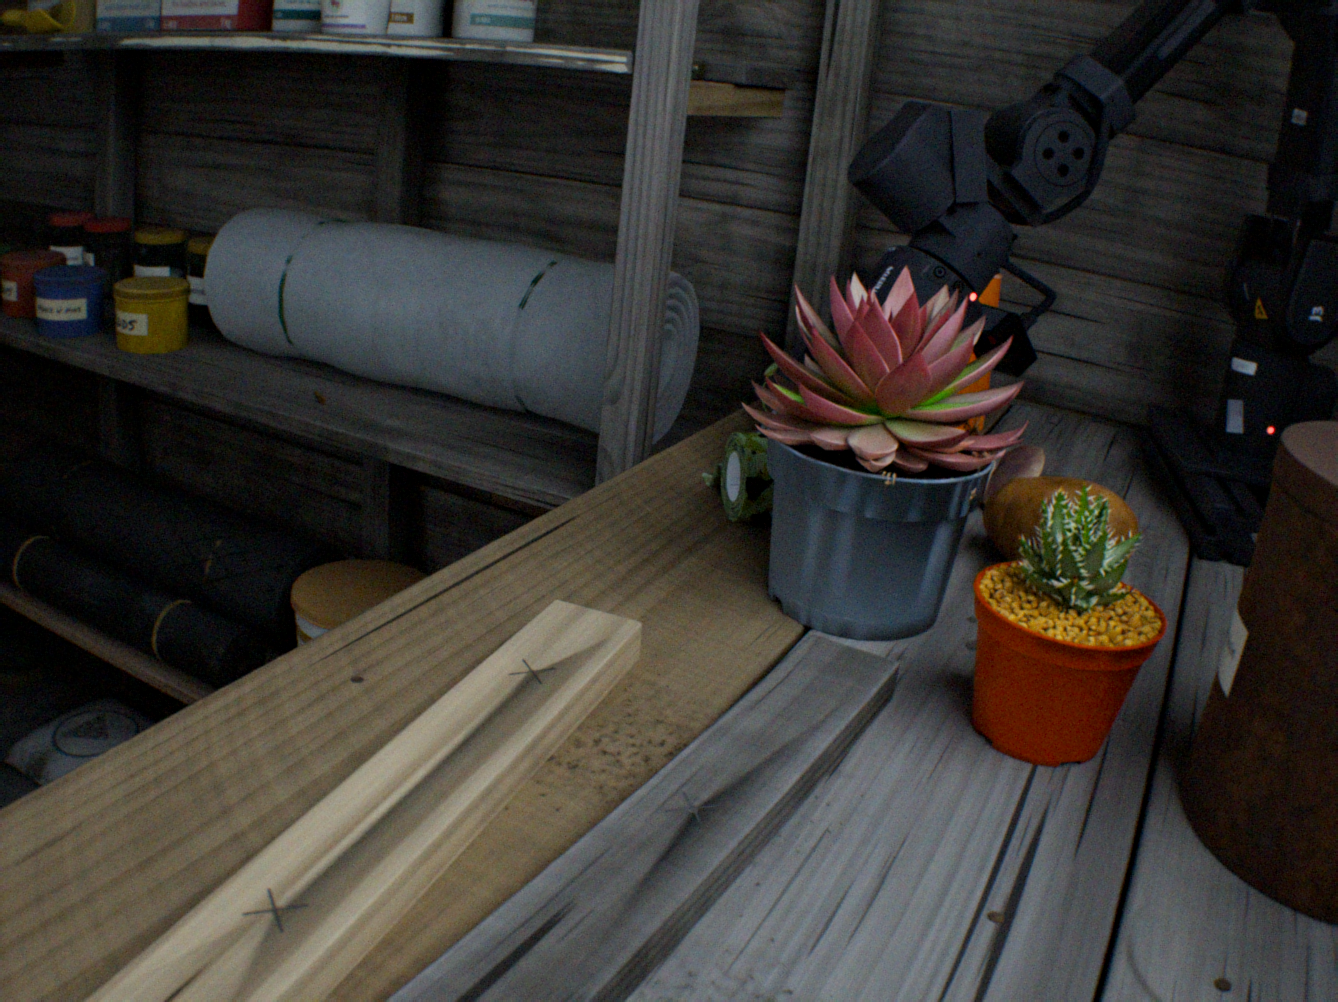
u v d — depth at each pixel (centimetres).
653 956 35.8
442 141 137.0
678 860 38.8
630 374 96.8
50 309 133.7
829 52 108.5
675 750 49.0
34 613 150.3
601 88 125.3
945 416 57.4
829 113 110.3
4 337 137.2
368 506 150.9
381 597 134.6
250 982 30.8
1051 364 112.2
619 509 74.0
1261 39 93.9
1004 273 111.4
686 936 38.2
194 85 152.8
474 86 132.5
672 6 86.3
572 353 108.7
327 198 146.9
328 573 138.8
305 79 143.4
